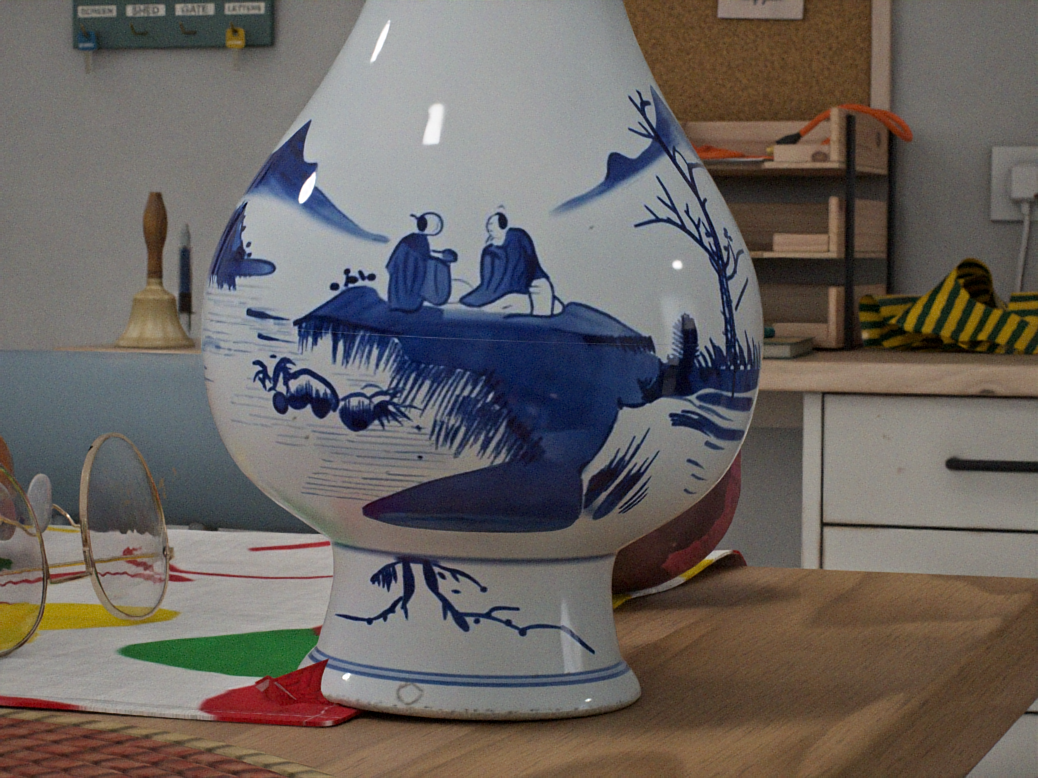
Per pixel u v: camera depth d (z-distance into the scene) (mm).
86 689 607
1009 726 754
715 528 765
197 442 1129
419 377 549
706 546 767
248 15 3514
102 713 586
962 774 679
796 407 3271
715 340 570
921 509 2687
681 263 565
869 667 657
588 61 577
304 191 569
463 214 552
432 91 568
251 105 3531
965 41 3258
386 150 563
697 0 3341
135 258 3588
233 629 707
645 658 669
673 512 587
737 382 579
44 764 499
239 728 569
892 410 2692
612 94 576
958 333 2931
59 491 1160
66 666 640
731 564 870
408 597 583
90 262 3607
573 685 584
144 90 3575
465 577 579
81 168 3606
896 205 3290
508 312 547
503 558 578
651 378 558
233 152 3541
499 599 580
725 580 827
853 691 621
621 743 554
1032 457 2654
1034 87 3236
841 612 756
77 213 3610
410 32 577
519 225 552
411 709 575
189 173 3561
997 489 2665
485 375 548
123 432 1145
